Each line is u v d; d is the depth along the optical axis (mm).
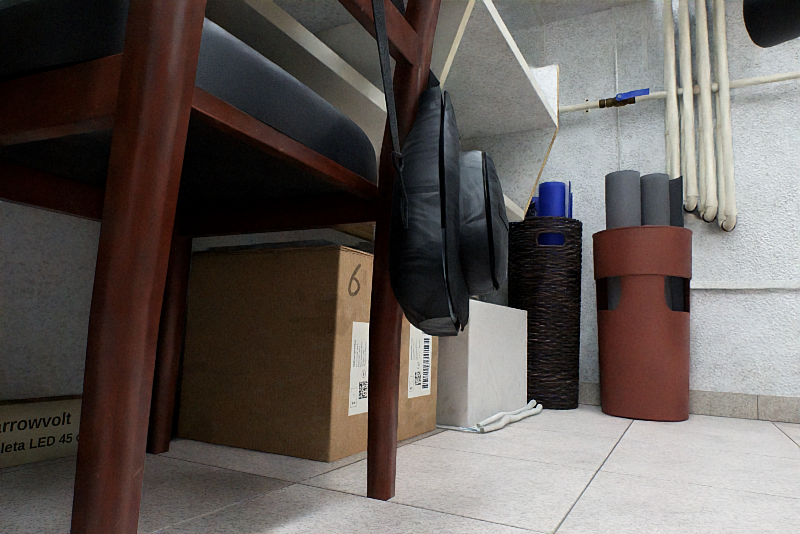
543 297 1622
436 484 740
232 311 962
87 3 416
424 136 619
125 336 346
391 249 560
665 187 1594
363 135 698
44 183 709
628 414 1461
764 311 1574
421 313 562
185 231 887
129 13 381
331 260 882
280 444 879
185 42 381
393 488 676
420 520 593
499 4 1891
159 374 865
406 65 708
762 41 240
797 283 1536
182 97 380
